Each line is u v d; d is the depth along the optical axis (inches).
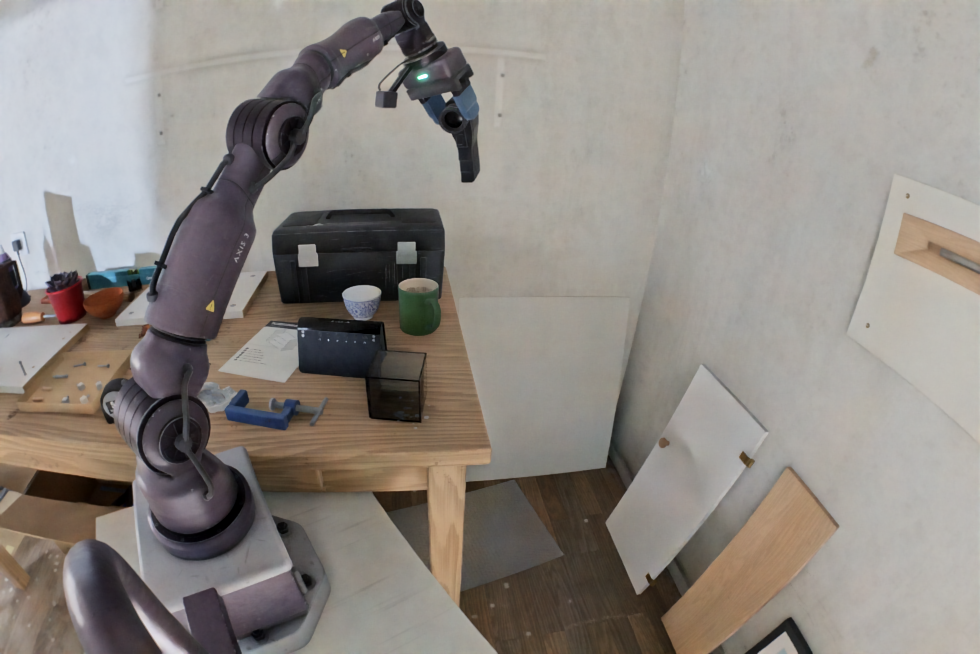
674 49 41.00
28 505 30.02
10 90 27.68
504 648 38.51
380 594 20.80
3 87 27.03
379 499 56.07
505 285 52.60
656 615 41.43
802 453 29.09
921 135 16.34
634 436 58.98
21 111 29.63
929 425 17.51
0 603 26.15
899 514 18.86
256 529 16.17
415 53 21.18
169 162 38.63
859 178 22.34
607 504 57.11
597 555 49.52
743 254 36.52
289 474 24.52
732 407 37.67
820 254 27.18
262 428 23.72
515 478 61.24
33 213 36.15
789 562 27.27
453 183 45.83
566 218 49.64
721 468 37.34
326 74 15.57
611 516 53.04
